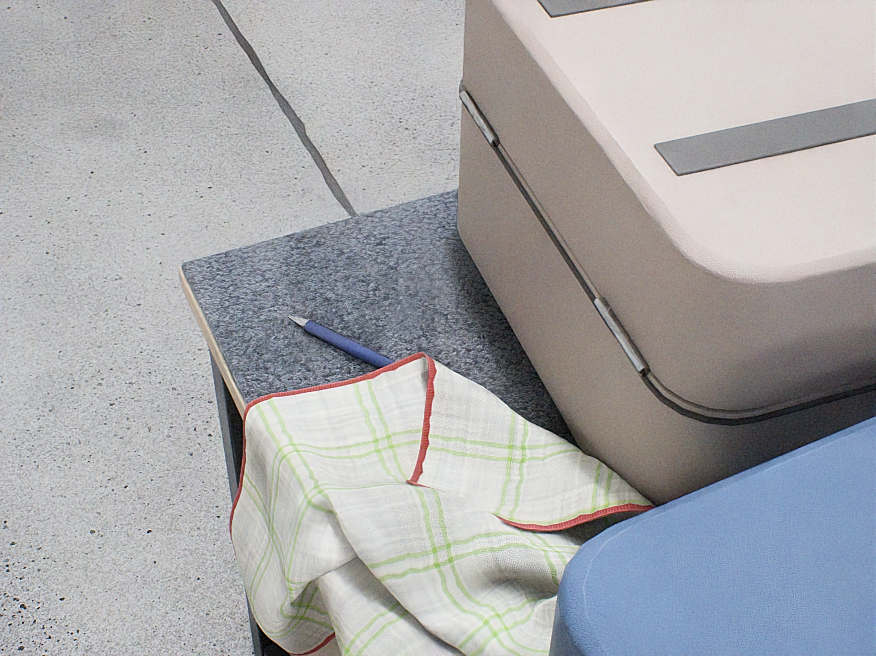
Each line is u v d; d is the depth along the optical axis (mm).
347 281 803
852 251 524
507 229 729
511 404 730
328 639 726
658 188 552
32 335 1471
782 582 442
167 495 1308
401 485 648
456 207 859
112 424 1376
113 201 1651
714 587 440
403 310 785
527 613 623
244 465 743
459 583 627
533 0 665
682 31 645
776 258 520
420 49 1928
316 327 762
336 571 643
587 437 680
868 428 495
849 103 602
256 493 732
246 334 767
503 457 693
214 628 1196
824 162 568
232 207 1647
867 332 557
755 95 605
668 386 573
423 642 613
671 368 566
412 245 829
